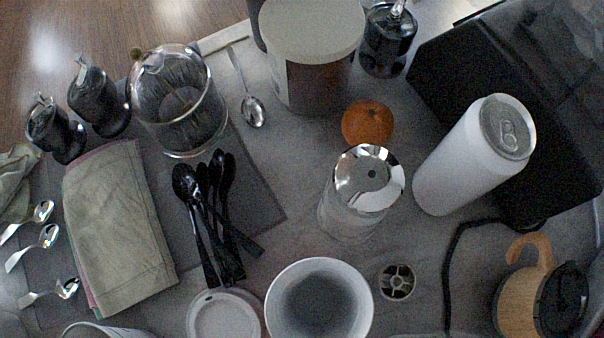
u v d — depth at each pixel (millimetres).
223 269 318
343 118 364
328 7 305
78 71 1571
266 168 378
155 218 347
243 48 440
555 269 228
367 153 240
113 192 343
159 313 320
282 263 341
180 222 356
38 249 340
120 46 1614
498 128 214
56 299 317
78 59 309
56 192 369
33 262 333
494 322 288
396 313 318
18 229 349
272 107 405
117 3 1759
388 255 341
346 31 293
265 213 359
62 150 361
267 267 339
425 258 338
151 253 323
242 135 393
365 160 236
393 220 354
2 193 340
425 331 309
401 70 411
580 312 210
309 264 244
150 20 1672
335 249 345
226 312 311
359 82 416
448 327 299
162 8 1703
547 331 205
